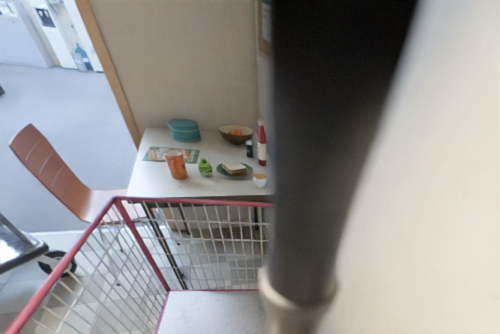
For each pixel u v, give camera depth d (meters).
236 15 1.179
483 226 0.327
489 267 0.330
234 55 1.287
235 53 1.282
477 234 0.337
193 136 1.307
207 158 1.213
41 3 4.494
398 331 0.552
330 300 0.120
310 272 0.096
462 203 0.350
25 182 2.210
